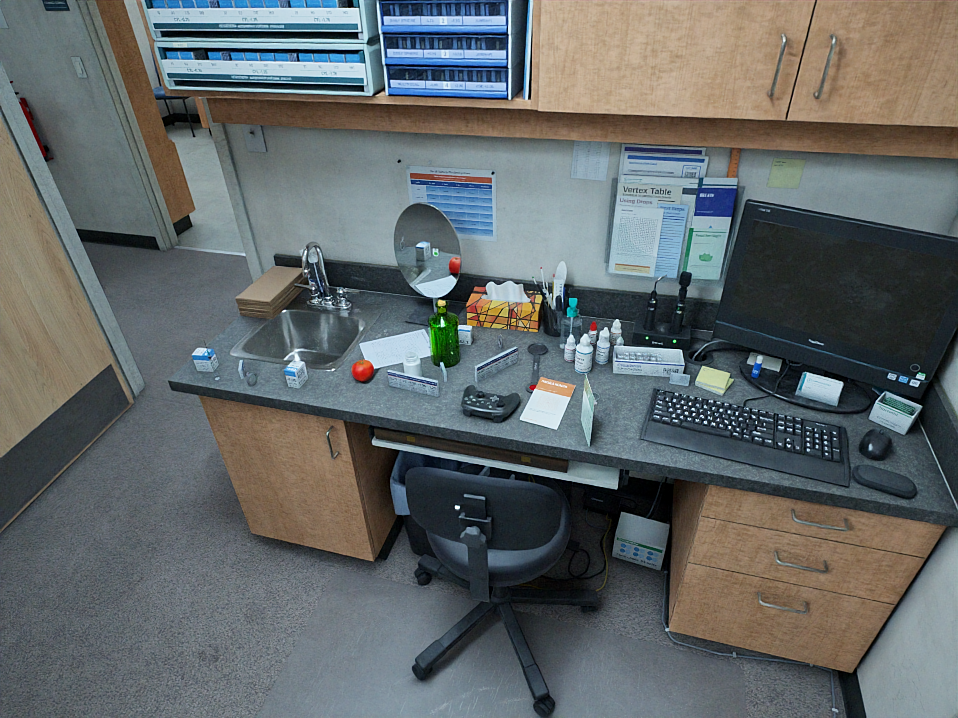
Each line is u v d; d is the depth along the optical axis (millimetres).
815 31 1127
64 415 2570
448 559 1566
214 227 4696
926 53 1101
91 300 2687
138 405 2955
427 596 2064
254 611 2043
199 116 7224
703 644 1901
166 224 4319
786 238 1501
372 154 1869
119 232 4413
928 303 1383
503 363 1745
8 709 1809
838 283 1475
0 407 2288
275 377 1758
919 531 1369
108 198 4256
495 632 1952
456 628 1840
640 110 1286
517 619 1986
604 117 1476
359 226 2031
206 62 1493
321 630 1977
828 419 1539
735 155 1581
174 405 2946
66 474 2592
